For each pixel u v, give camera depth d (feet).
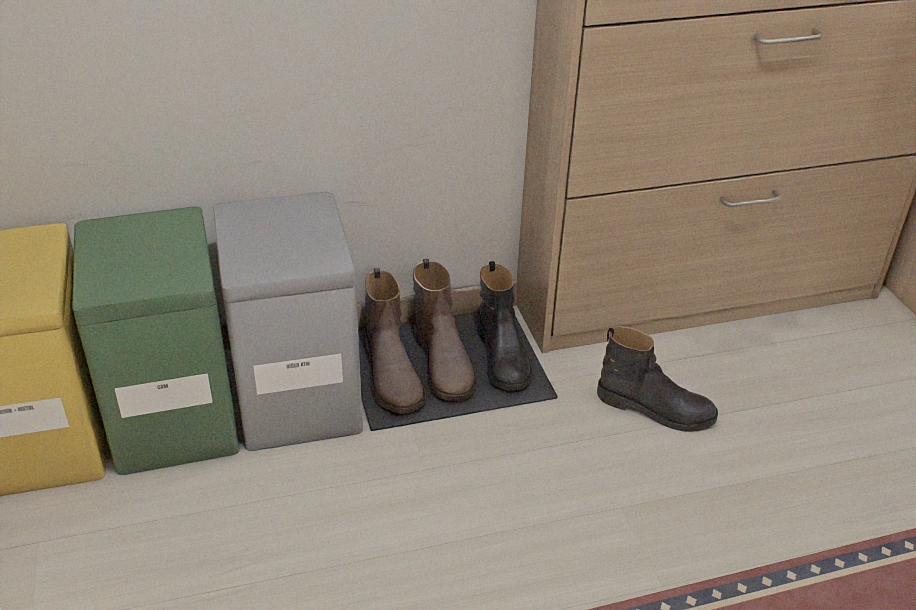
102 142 6.395
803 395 7.320
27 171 6.376
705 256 7.465
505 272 7.512
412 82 6.728
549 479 6.609
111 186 6.592
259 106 6.536
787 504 6.481
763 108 6.789
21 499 6.374
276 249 6.235
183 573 5.947
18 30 5.850
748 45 6.454
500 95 6.968
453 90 6.846
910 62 6.892
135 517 6.277
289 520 6.285
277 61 6.386
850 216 7.623
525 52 6.821
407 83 6.722
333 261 6.145
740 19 6.322
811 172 7.250
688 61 6.404
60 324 5.750
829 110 6.952
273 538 6.170
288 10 6.209
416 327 7.624
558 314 7.416
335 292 6.120
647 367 6.911
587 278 7.280
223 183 6.799
